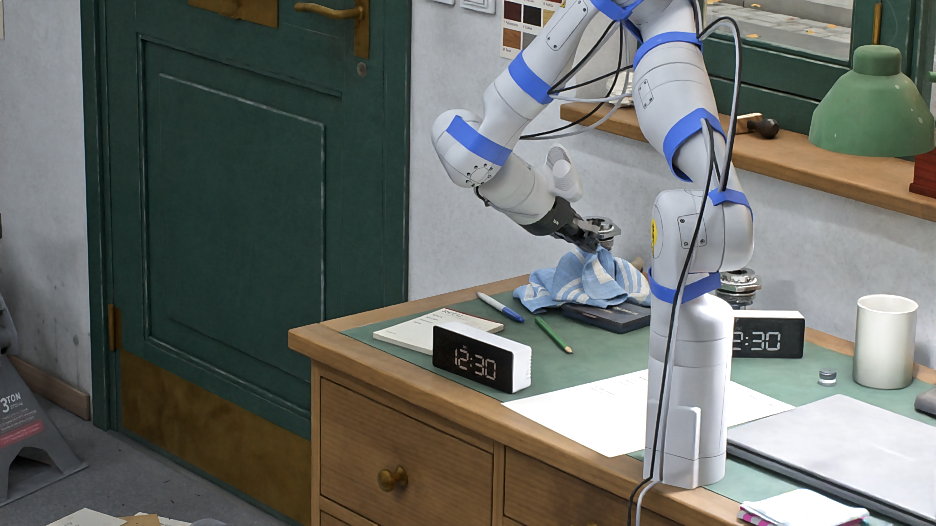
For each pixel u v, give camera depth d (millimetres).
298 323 4076
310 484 4126
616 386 2778
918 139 2392
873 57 2397
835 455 2510
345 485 2974
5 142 4824
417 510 2857
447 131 2800
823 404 2669
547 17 3389
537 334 2973
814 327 3075
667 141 2511
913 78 3039
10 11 4705
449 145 2791
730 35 3286
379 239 3829
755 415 2688
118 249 4529
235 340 4253
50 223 4730
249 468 4282
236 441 4302
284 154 4017
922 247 2902
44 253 4774
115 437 4648
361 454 2933
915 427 2601
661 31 2659
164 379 4474
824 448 2530
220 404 4324
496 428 2660
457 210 3644
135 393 4575
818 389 2786
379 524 2936
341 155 3895
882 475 2455
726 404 2469
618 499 2548
